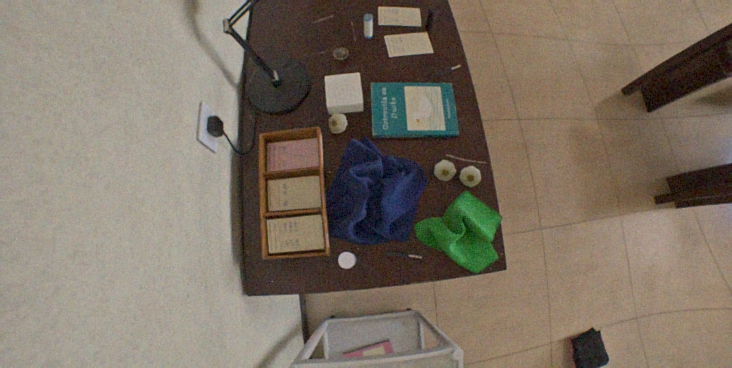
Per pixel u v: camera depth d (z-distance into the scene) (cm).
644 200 152.0
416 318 127.2
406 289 141.9
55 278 22.8
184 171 49.9
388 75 81.2
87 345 24.9
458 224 69.2
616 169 155.8
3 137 20.5
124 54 32.8
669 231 148.1
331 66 81.7
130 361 29.6
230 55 73.1
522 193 151.9
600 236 147.3
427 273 70.8
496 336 137.0
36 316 21.4
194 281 49.0
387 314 125.5
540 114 161.7
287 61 80.0
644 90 165.4
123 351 28.8
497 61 168.5
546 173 154.4
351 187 72.8
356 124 78.1
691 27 181.0
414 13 86.1
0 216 20.0
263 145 73.5
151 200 39.3
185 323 43.4
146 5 36.7
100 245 28.0
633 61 173.8
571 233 147.7
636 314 137.9
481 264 70.8
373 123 76.1
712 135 162.3
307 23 85.0
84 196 26.5
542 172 154.5
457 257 70.1
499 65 167.9
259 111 78.8
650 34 179.5
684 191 134.5
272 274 70.3
